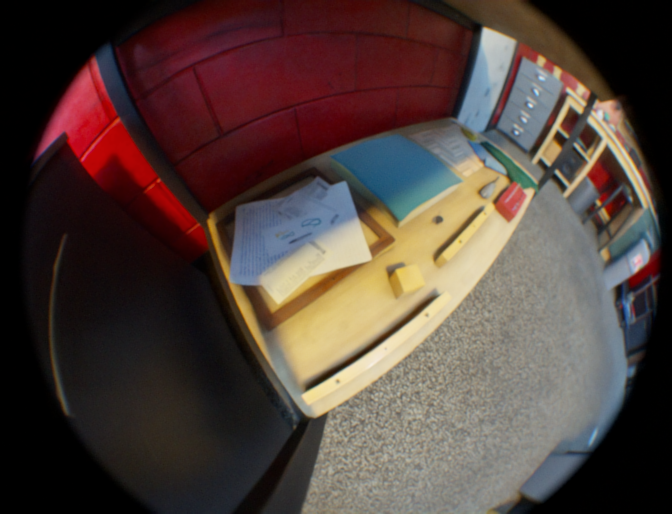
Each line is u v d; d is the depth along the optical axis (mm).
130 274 187
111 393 58
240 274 351
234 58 214
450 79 543
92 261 108
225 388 267
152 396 113
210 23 105
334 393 282
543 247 663
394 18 239
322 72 352
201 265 614
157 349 174
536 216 755
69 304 51
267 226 417
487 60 465
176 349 216
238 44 189
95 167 148
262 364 318
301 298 337
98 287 109
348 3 174
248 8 114
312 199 446
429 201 414
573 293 532
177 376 179
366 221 406
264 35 197
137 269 210
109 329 104
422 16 231
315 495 287
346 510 245
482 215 392
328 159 537
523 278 599
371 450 380
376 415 436
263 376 491
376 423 424
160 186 328
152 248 282
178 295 309
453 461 319
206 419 167
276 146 477
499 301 567
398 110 599
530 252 652
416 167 461
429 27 278
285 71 306
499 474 215
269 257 383
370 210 446
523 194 445
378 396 464
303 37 241
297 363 306
